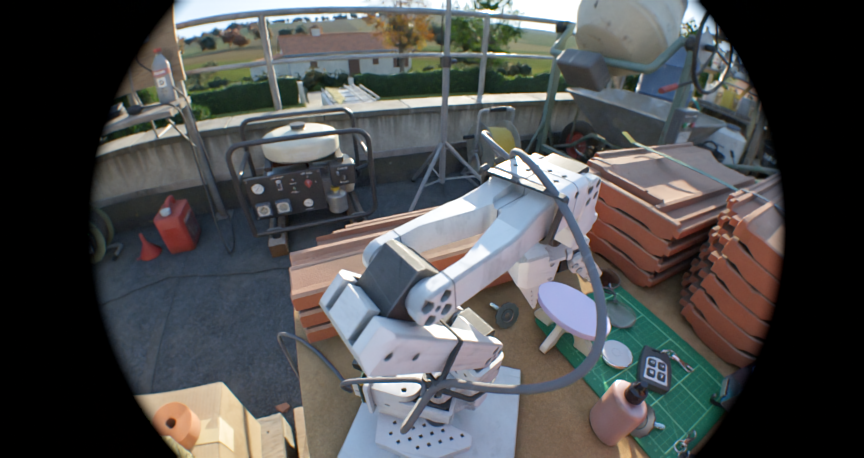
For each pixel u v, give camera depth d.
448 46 1.293
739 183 0.540
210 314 1.093
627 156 0.591
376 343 0.123
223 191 1.670
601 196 0.507
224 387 0.534
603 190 0.501
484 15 1.926
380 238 0.159
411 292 0.133
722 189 0.507
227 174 1.626
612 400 0.261
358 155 1.775
